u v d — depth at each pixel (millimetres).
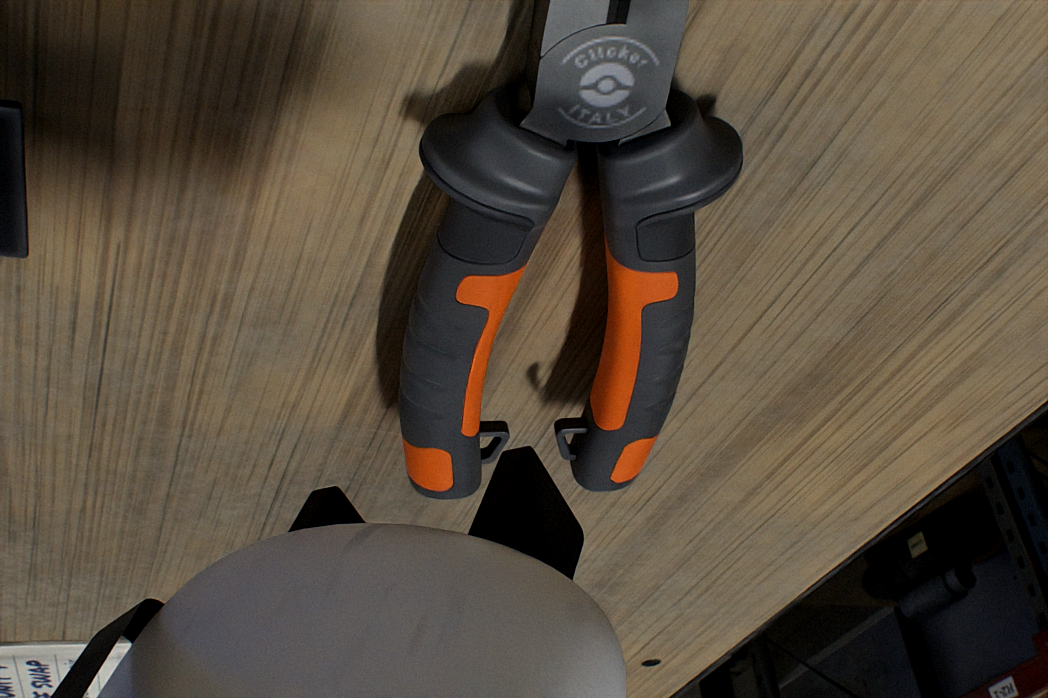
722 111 241
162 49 211
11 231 217
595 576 431
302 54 216
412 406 276
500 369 310
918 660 2779
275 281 268
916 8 225
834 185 265
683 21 202
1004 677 1939
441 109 231
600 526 397
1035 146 262
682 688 554
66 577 379
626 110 216
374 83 223
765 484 386
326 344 291
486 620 132
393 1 208
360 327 287
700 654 517
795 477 384
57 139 225
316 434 325
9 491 330
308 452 333
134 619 165
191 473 334
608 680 138
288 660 128
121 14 203
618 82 211
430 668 126
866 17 225
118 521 352
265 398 307
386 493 359
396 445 336
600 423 291
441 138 220
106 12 203
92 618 407
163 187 239
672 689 553
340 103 226
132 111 222
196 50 212
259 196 245
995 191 274
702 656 519
